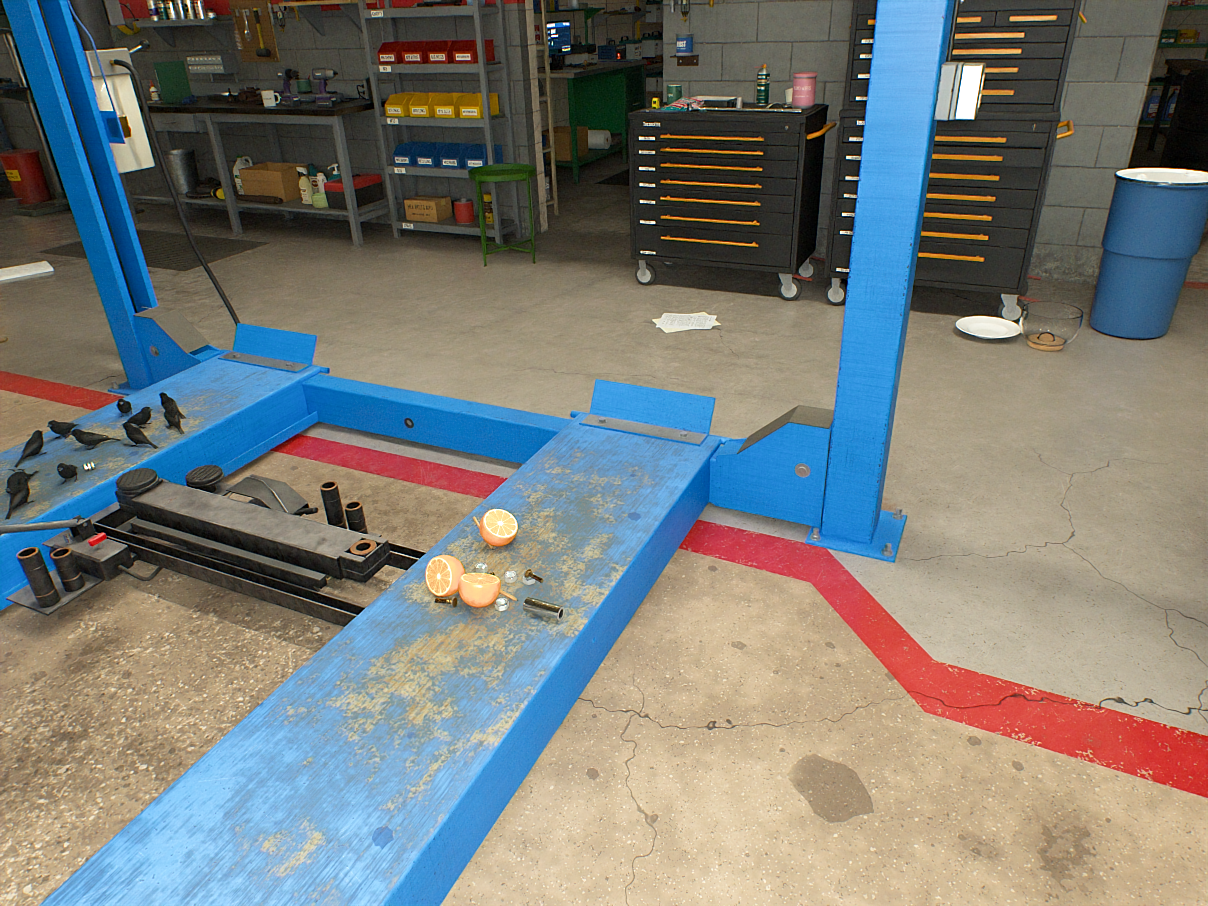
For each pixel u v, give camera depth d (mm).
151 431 2900
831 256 4282
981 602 2261
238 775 1579
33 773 1859
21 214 7183
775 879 1576
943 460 2943
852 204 4120
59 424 2847
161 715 2000
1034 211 3802
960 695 1966
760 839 1652
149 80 6830
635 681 2045
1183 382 3440
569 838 1669
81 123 3336
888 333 2194
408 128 5946
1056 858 1594
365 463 3068
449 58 5301
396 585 2080
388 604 2015
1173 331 3938
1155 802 1695
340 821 1481
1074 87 4227
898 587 2329
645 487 2454
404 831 1459
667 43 4973
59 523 2347
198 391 3193
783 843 1643
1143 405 3268
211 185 6569
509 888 1579
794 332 4098
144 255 5804
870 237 2106
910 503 2706
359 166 6321
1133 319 3812
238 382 3257
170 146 6928
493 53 5380
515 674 1790
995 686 1988
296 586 2217
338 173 6098
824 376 3619
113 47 3279
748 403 3407
